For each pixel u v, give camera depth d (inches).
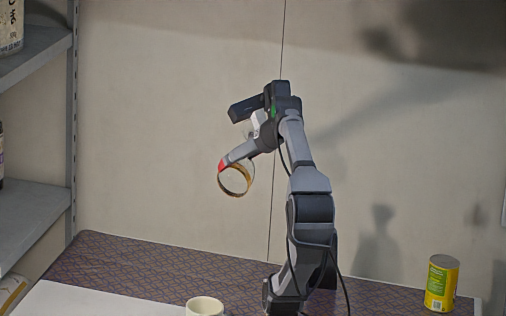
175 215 110.82
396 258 106.37
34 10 107.76
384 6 99.16
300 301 85.44
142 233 112.36
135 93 107.83
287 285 81.83
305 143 80.86
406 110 101.64
